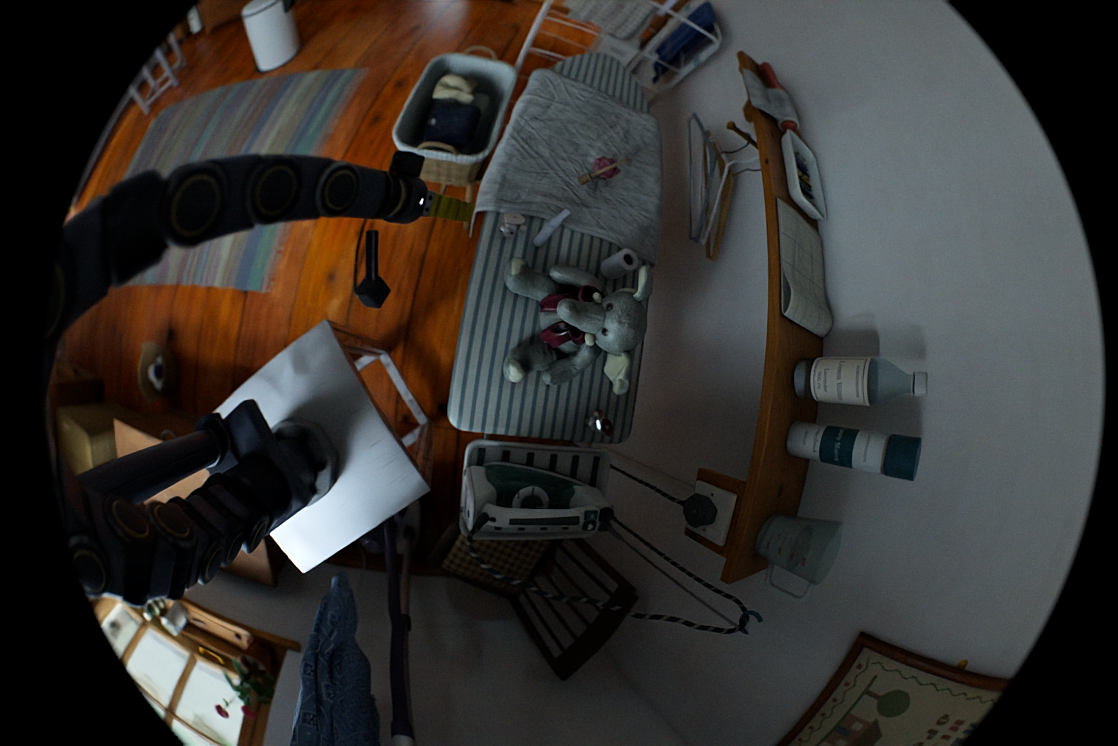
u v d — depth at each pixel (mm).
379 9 905
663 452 856
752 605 491
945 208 222
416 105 688
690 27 672
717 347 730
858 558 334
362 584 948
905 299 324
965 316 220
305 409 482
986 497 156
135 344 565
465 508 500
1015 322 130
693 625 305
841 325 442
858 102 321
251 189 98
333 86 946
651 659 688
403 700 309
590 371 649
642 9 776
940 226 241
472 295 555
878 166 330
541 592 330
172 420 638
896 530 288
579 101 613
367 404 533
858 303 409
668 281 937
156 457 134
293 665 423
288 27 495
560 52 1448
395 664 374
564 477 623
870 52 225
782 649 389
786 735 257
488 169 563
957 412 231
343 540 508
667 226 966
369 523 532
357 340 687
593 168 583
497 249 567
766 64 418
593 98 626
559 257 615
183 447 189
